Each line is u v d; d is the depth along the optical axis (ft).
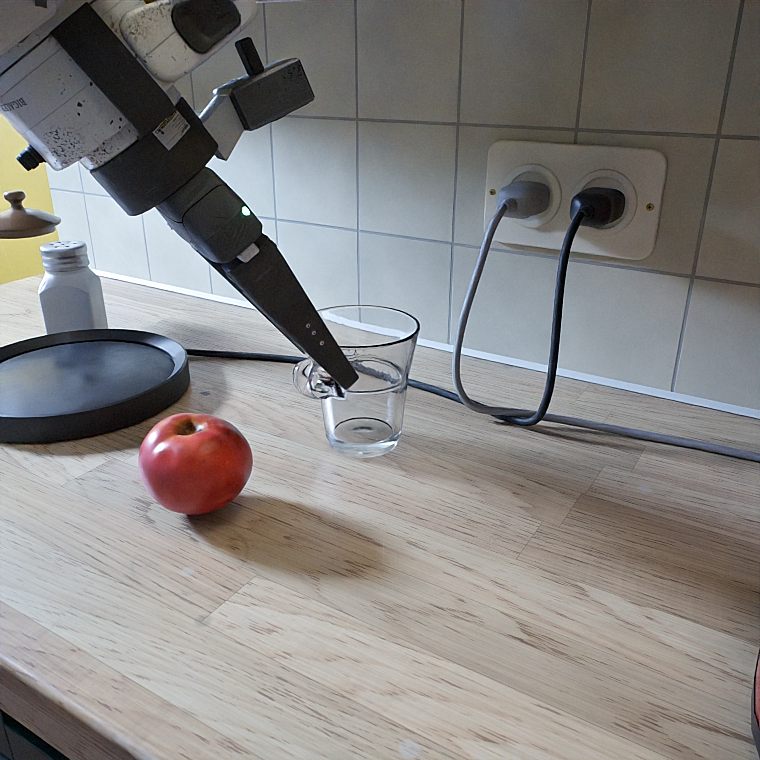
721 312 1.769
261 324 2.444
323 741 0.948
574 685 1.033
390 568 1.271
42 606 1.182
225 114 1.253
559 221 1.884
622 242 1.817
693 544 1.335
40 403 1.761
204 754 0.930
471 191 2.005
